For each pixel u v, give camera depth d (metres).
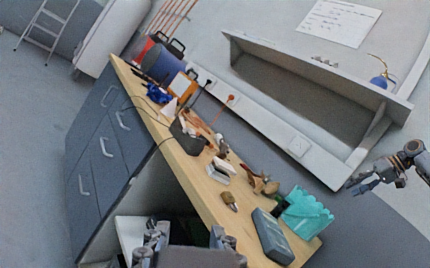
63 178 1.282
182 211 1.011
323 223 0.628
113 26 2.612
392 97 0.613
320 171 0.837
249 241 0.416
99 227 0.755
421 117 0.669
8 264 0.634
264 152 1.075
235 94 1.272
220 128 1.323
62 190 1.197
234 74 1.408
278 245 0.407
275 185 0.861
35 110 1.635
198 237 0.924
